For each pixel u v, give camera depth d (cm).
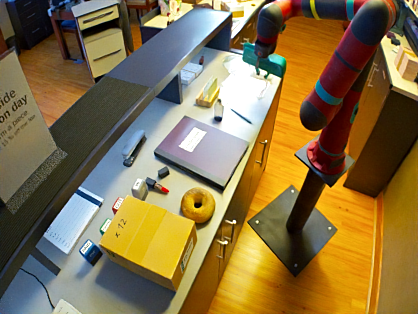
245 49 103.5
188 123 103.0
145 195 82.5
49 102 265.2
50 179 60.0
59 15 271.9
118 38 241.6
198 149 94.1
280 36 362.8
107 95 82.6
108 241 62.0
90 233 74.8
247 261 155.4
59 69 314.0
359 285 140.2
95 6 216.7
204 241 74.2
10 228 50.3
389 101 130.8
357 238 161.4
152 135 102.3
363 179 176.2
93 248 65.2
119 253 60.1
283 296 140.2
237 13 171.6
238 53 144.5
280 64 97.8
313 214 174.1
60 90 279.8
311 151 121.4
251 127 105.0
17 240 48.4
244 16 176.1
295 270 149.1
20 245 48.3
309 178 128.9
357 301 133.8
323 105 80.5
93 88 85.3
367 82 186.2
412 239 110.6
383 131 144.7
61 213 77.6
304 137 225.0
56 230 73.5
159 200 83.1
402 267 111.1
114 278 66.2
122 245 61.5
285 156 210.7
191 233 65.7
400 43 158.2
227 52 146.5
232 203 92.9
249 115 109.8
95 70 247.6
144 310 61.0
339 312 130.9
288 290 142.4
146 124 106.6
